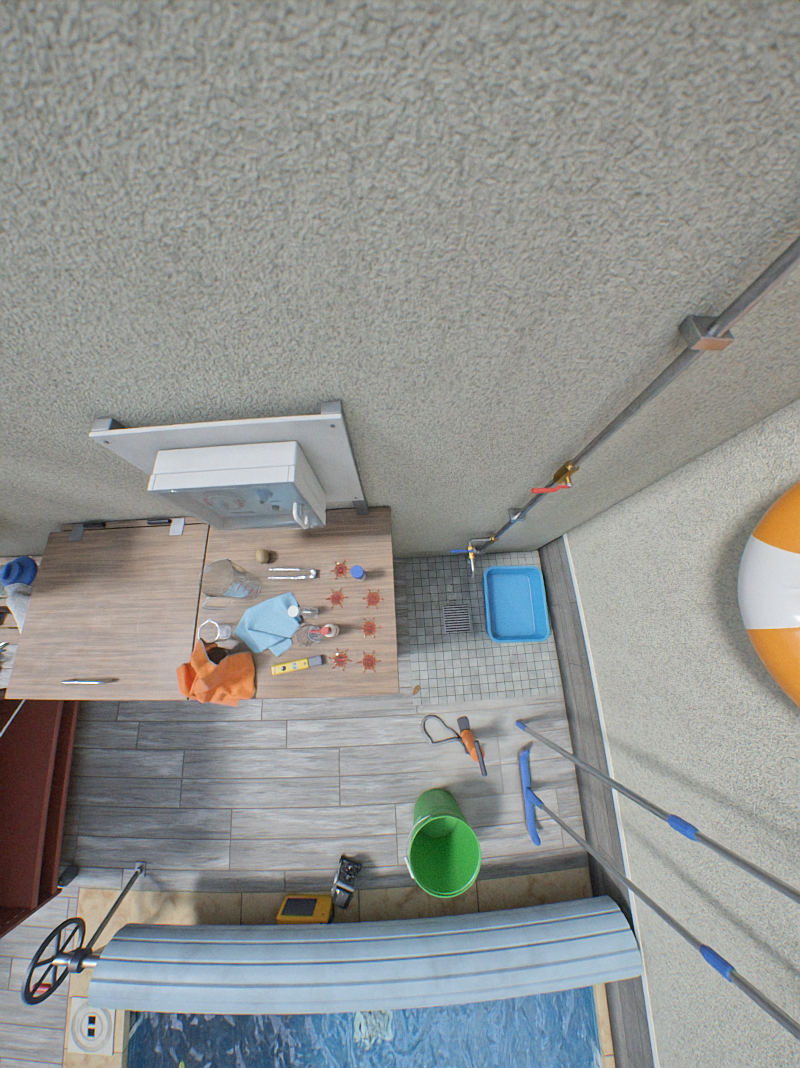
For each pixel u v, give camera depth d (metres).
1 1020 1.072
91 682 0.786
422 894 1.302
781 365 0.469
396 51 0.182
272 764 1.472
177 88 0.189
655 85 0.196
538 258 0.319
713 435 0.679
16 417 0.489
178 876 1.301
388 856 1.352
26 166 0.213
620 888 1.120
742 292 0.330
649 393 0.482
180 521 0.984
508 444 0.693
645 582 0.994
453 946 0.981
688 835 0.638
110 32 0.161
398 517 1.134
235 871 1.317
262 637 0.857
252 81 0.190
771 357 0.453
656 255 0.314
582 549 1.353
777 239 0.292
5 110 0.184
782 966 0.553
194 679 0.831
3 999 1.099
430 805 1.285
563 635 1.585
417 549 1.639
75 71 0.174
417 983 0.911
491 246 0.307
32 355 0.381
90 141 0.207
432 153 0.235
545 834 1.383
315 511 0.677
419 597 1.751
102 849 1.323
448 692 1.592
